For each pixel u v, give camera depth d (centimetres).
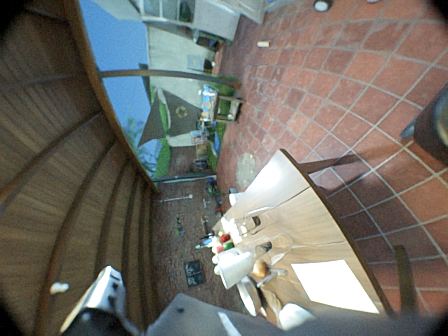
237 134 192.9
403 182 19.5
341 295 8.9
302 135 77.0
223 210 345.9
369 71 23.3
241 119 171.6
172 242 250.9
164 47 197.0
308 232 19.0
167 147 519.3
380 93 22.8
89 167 86.4
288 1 36.7
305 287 16.8
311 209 18.7
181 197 360.4
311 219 18.6
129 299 72.2
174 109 386.2
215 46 242.0
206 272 218.9
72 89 47.5
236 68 157.3
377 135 29.3
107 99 90.7
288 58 66.8
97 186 98.3
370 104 28.8
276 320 24.0
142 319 74.6
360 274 7.6
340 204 51.5
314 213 18.0
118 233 120.9
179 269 206.2
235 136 201.9
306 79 60.0
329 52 37.1
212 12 92.3
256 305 30.1
